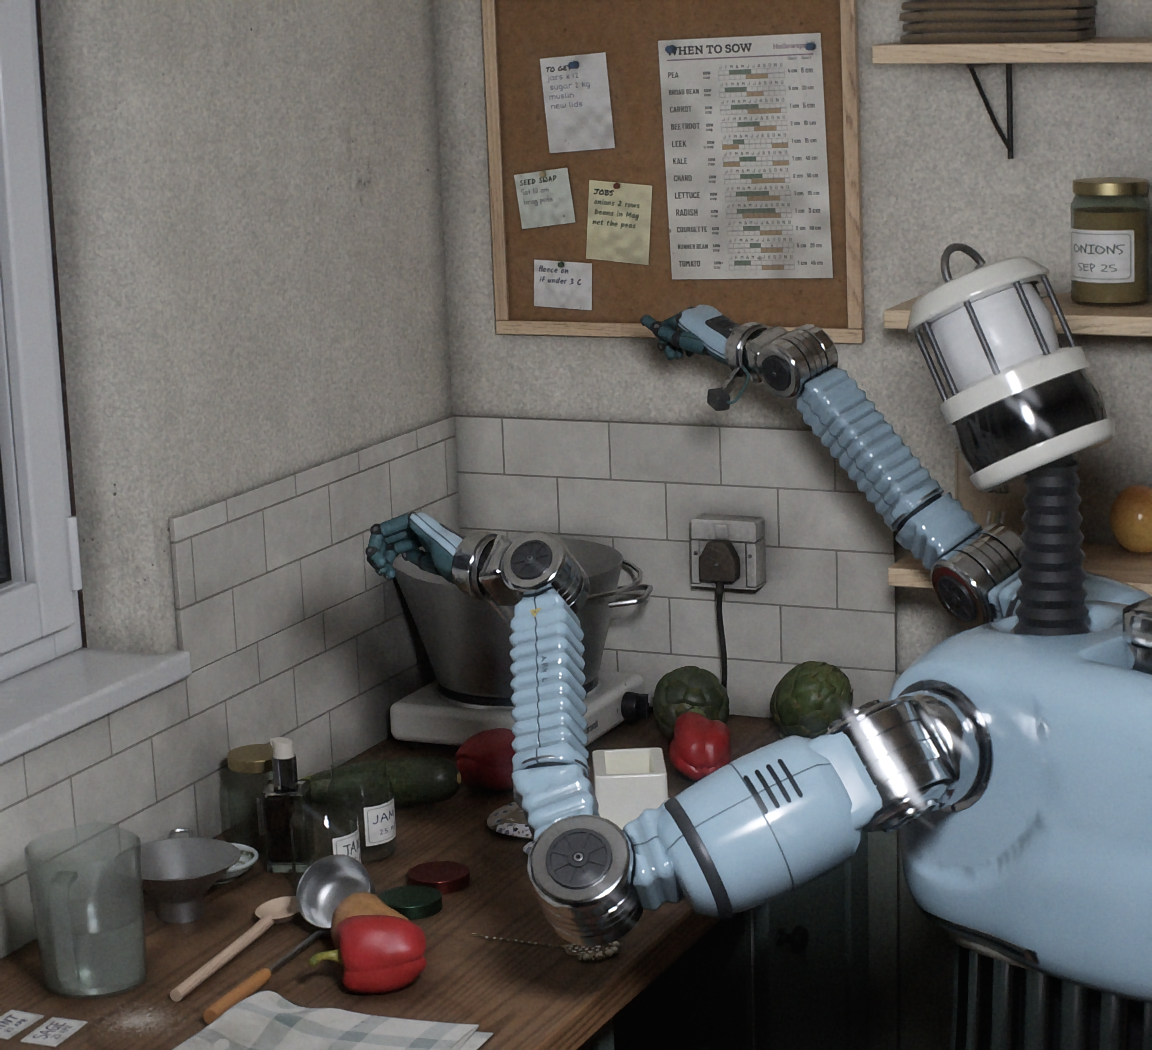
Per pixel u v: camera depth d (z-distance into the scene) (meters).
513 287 3.308
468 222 3.324
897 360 3.122
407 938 2.421
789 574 3.234
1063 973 2.264
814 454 3.185
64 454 2.796
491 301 3.335
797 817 2.212
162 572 2.799
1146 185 2.874
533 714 2.347
